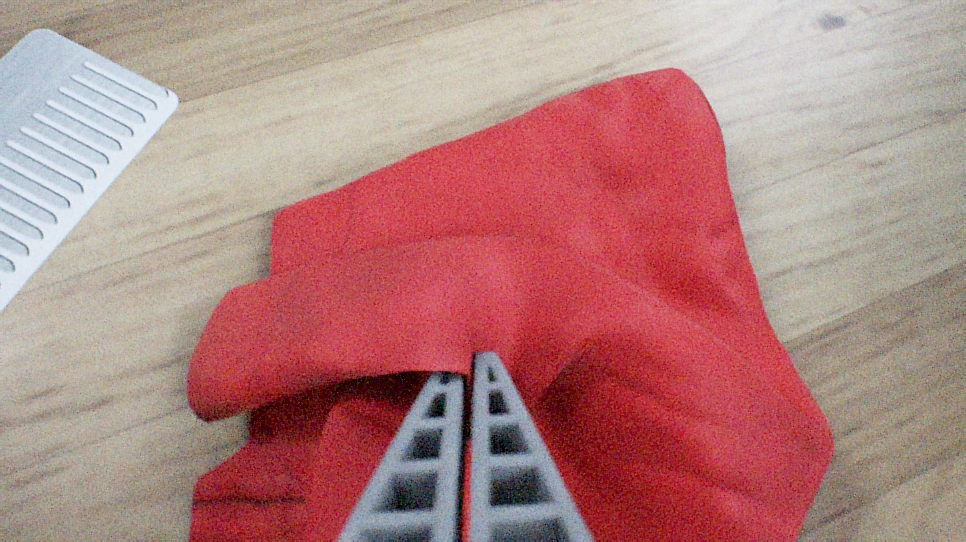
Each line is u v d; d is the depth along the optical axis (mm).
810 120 221
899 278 201
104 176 192
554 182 181
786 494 144
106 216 188
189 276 183
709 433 143
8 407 166
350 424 150
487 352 147
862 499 175
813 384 186
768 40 232
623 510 148
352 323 146
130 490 162
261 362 149
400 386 156
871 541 172
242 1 220
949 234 209
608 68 222
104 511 159
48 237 184
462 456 121
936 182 216
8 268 179
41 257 181
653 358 148
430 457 121
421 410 125
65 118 198
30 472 161
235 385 151
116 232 186
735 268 180
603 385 154
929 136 223
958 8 246
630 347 150
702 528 141
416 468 108
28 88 201
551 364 149
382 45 218
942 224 210
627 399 151
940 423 185
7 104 198
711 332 177
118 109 200
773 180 211
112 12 214
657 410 148
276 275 171
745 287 179
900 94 228
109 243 185
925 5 245
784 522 143
